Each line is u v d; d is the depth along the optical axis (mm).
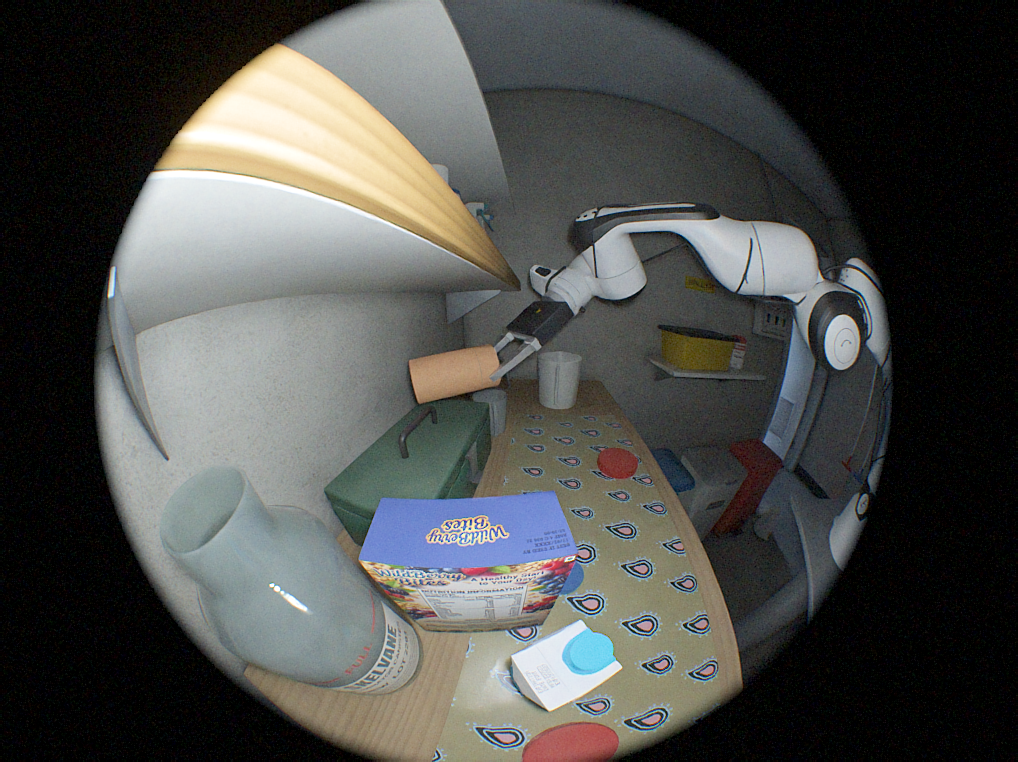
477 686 103
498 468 492
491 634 173
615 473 422
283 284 146
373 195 55
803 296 111
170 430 70
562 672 68
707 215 176
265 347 202
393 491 260
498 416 723
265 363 204
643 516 320
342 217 64
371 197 55
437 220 103
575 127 641
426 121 245
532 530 137
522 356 393
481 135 308
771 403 836
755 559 512
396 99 170
